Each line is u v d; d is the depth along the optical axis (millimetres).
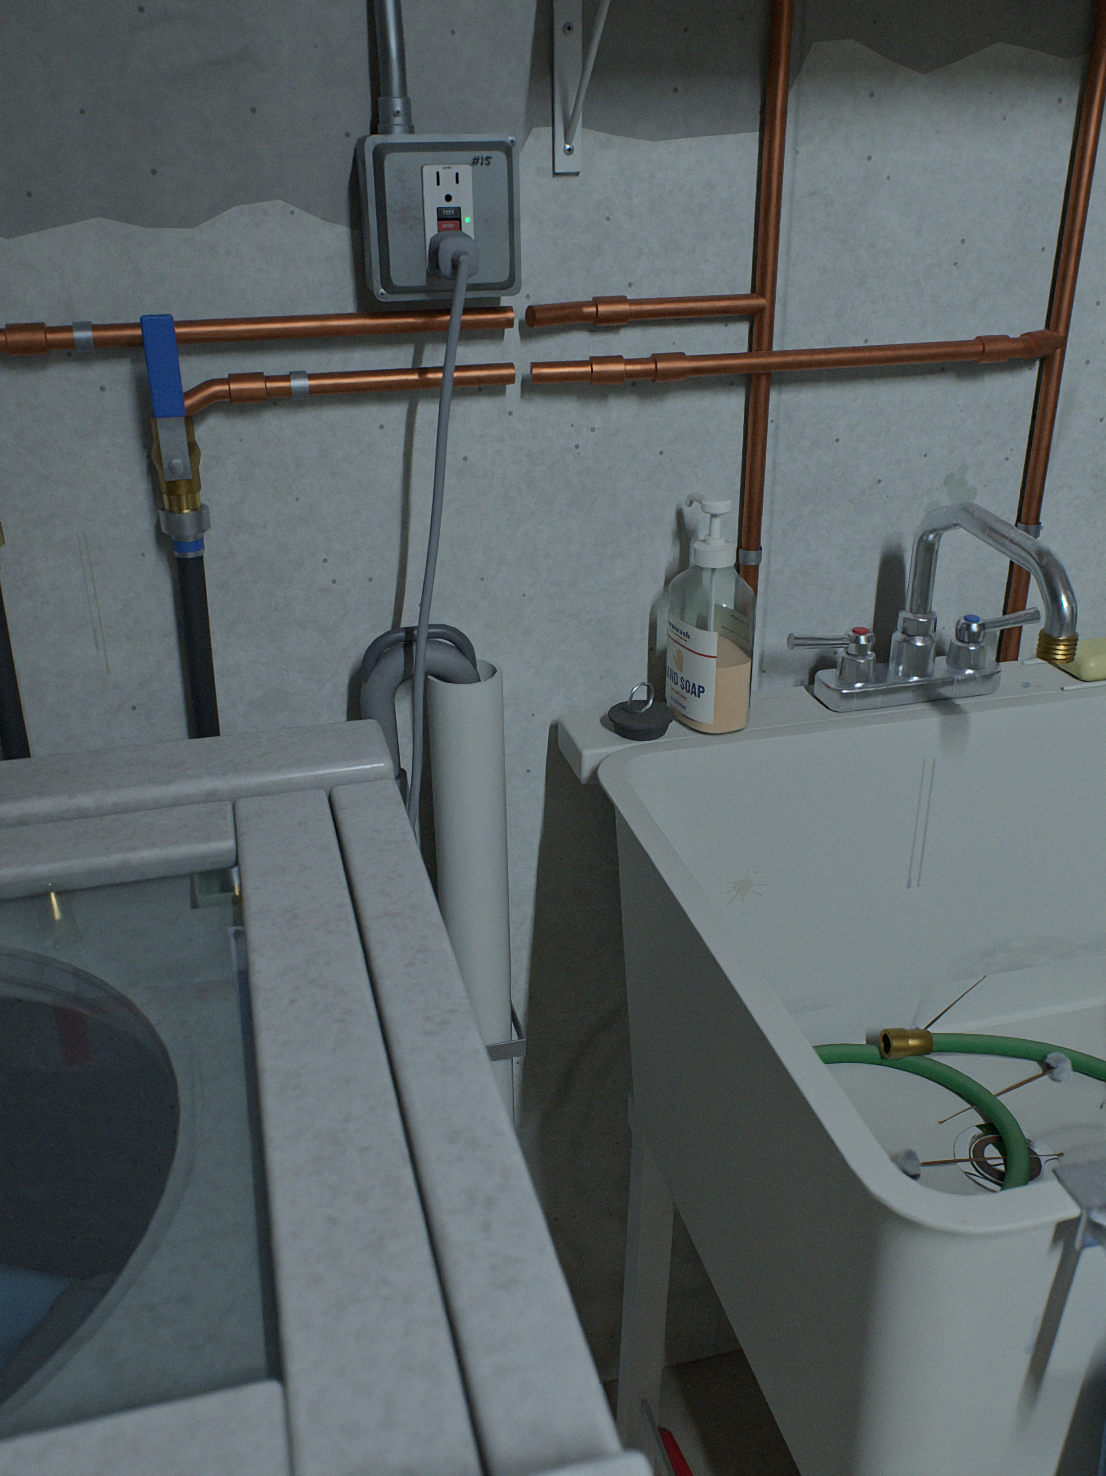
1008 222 1030
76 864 767
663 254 971
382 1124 562
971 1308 624
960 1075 1116
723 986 802
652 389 1013
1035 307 1066
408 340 950
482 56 885
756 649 1134
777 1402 841
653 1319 1228
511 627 1066
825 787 1069
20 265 867
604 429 1016
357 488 986
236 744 883
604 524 1049
